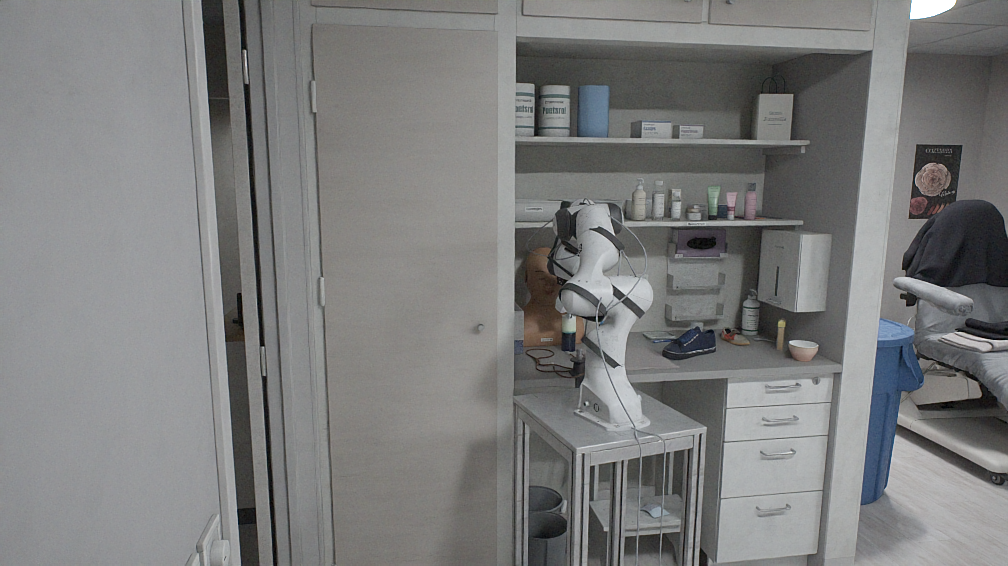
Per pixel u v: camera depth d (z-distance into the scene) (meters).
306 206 1.941
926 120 5.240
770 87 2.905
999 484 3.449
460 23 2.041
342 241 2.078
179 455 0.806
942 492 3.382
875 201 2.384
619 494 2.162
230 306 6.093
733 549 2.583
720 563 2.655
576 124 2.789
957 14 3.913
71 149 0.554
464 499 2.295
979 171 5.384
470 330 2.196
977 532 3.003
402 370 2.181
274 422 1.998
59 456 0.522
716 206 2.684
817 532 2.636
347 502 2.226
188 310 0.855
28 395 0.480
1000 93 5.181
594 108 2.528
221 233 5.972
